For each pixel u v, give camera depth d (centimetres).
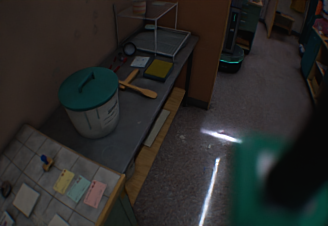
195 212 143.1
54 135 88.2
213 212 143.0
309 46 265.0
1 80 59.7
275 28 446.1
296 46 382.1
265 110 224.4
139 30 163.9
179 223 136.9
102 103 75.0
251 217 7.3
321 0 267.7
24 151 68.9
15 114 72.1
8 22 53.5
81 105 72.4
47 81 88.4
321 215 6.9
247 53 316.9
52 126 91.9
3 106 64.0
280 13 402.4
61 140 86.5
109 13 121.2
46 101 91.4
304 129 6.0
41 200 56.2
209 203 148.3
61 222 51.8
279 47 359.8
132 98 108.2
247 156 9.5
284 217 7.2
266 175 8.5
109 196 60.8
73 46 99.7
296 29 429.6
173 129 199.2
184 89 213.6
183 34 166.4
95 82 82.3
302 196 6.3
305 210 7.1
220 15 147.0
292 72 294.4
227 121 209.5
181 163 173.2
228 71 276.0
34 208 53.6
